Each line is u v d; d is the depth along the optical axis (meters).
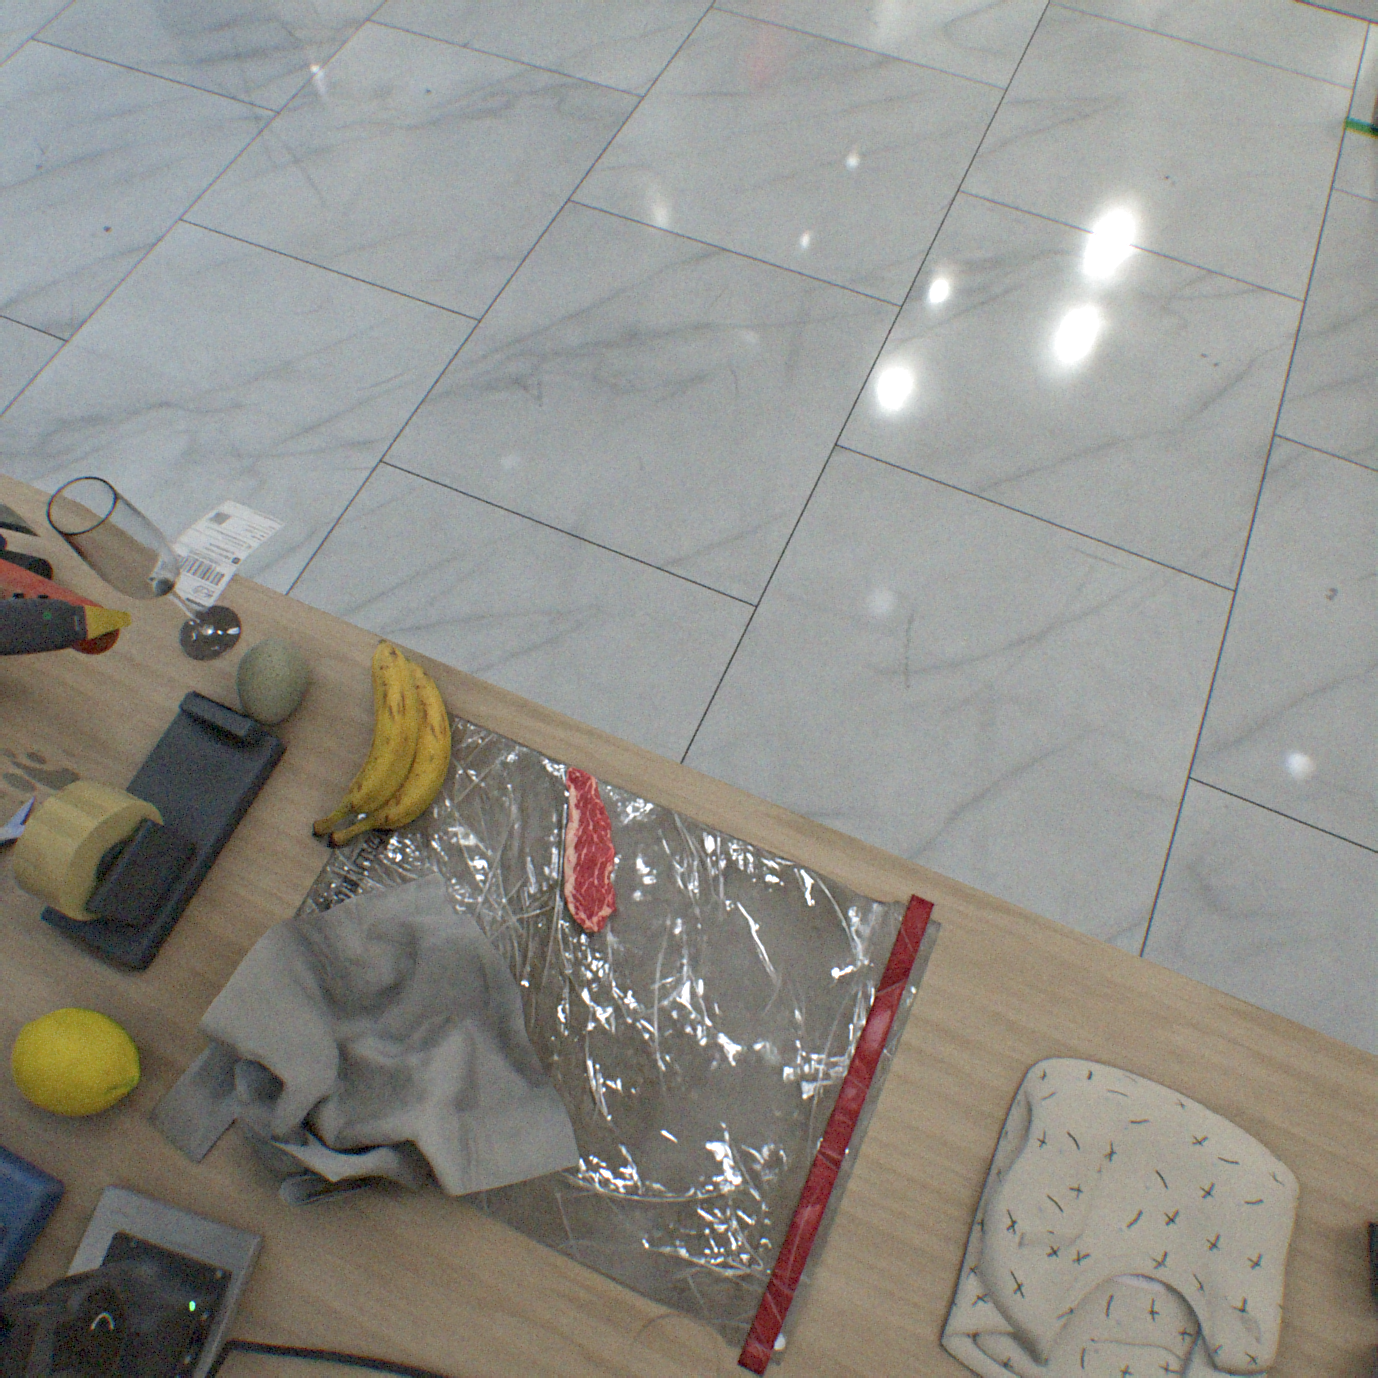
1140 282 2.075
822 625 1.743
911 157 2.229
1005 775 1.631
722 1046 0.757
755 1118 0.736
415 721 0.804
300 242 2.125
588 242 2.119
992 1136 0.730
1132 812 1.605
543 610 1.756
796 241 2.119
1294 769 1.633
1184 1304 0.676
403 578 1.783
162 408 1.943
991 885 1.557
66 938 0.789
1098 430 1.915
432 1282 0.691
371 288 2.068
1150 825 1.596
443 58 2.378
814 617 1.749
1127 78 2.349
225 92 2.334
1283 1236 0.679
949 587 1.774
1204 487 1.862
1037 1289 0.671
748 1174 0.719
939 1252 0.699
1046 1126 0.712
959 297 2.054
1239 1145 0.711
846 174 2.205
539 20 2.438
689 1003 0.770
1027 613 1.752
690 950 0.786
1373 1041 1.457
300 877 0.810
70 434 1.918
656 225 2.139
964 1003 0.769
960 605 1.759
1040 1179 0.696
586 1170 0.721
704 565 1.792
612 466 1.880
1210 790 1.619
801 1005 0.769
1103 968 0.779
